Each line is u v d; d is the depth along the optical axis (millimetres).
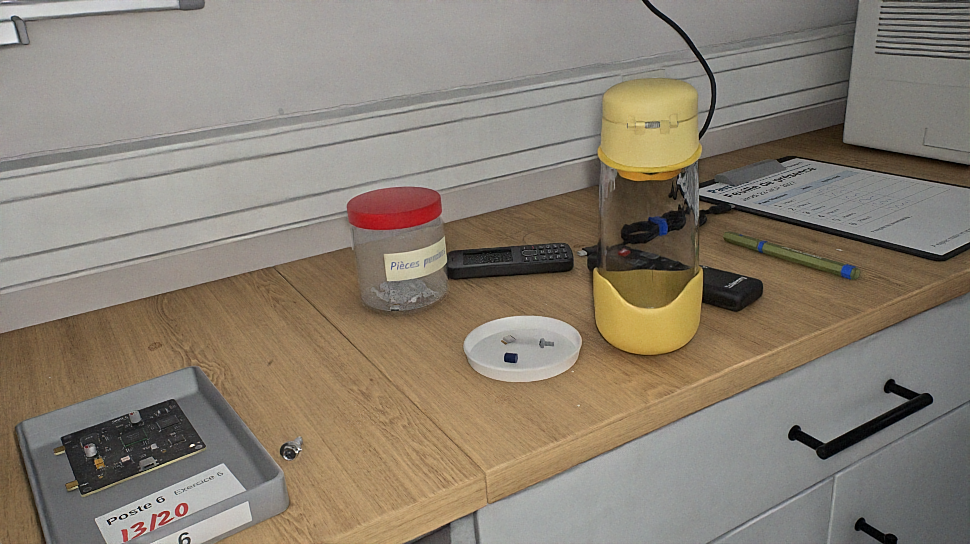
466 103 837
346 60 808
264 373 611
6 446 541
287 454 496
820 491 725
